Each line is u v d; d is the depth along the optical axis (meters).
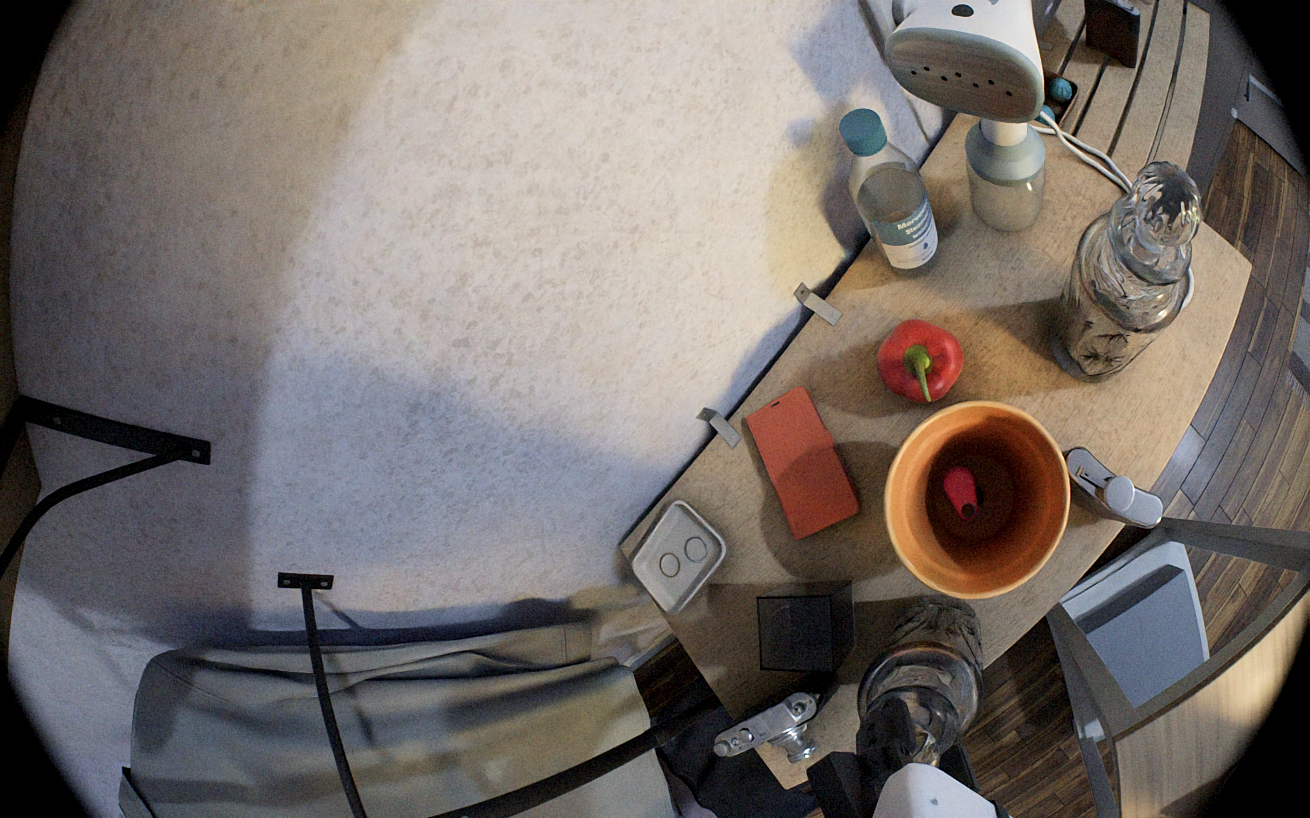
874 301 0.442
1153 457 0.217
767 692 0.424
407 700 0.374
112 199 0.101
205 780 0.159
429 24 0.160
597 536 0.607
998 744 0.662
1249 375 0.372
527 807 0.293
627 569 0.751
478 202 0.246
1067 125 0.351
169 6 0.065
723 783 0.825
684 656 1.365
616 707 0.574
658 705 1.379
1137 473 0.227
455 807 0.343
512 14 0.178
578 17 0.196
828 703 0.376
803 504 0.440
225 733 0.204
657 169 0.295
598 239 0.310
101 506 0.167
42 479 0.113
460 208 0.242
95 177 0.086
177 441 0.198
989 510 0.317
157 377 0.172
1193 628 0.306
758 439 0.491
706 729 0.913
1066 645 0.419
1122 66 0.265
